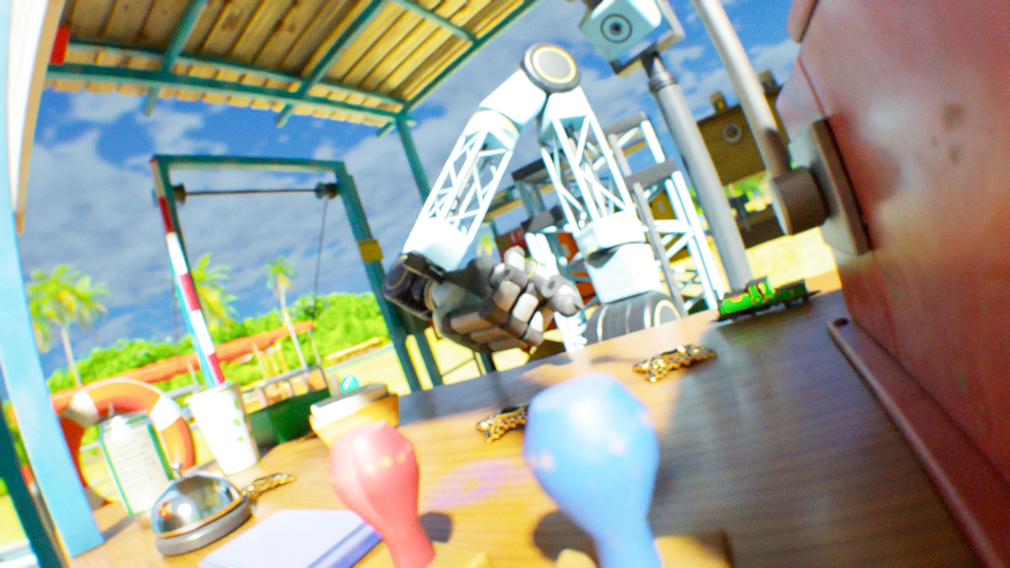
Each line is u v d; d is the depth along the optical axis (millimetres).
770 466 145
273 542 209
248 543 215
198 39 1984
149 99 2032
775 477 137
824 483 119
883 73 83
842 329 216
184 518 257
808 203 172
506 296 448
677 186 756
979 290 69
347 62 2869
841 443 134
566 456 87
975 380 79
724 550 92
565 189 851
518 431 315
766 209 1987
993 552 54
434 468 297
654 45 726
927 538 75
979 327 73
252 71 2402
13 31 306
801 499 118
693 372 289
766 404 195
